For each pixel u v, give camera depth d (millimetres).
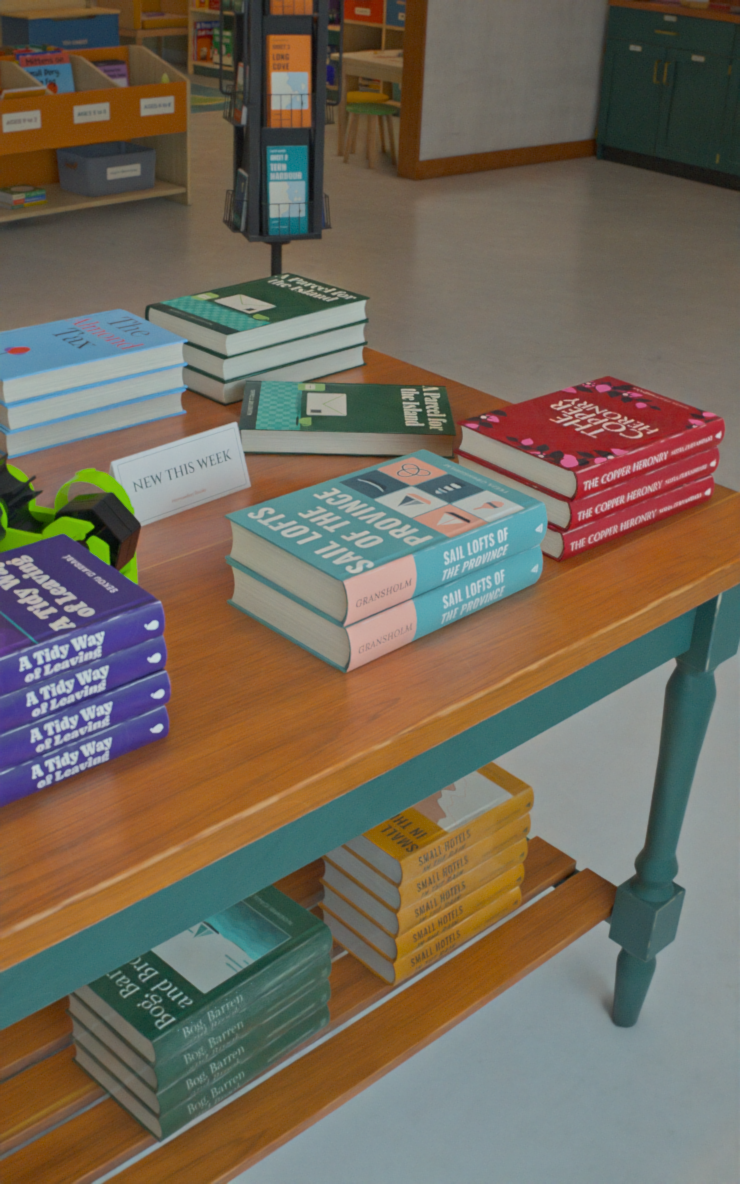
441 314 4542
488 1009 1783
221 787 958
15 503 1153
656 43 6731
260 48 3337
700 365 4203
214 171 6529
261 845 1063
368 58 6662
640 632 1229
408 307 4597
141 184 5726
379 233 5519
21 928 824
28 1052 1426
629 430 1345
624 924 1669
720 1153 1579
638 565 1293
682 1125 1617
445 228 5649
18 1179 1279
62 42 9277
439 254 5256
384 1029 1486
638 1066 1701
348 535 1130
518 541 1191
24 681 891
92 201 5521
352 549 1107
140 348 1512
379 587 1082
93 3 9772
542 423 1350
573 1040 1739
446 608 1154
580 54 6972
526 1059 1707
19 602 938
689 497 1395
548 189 6484
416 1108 1629
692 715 1495
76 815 921
